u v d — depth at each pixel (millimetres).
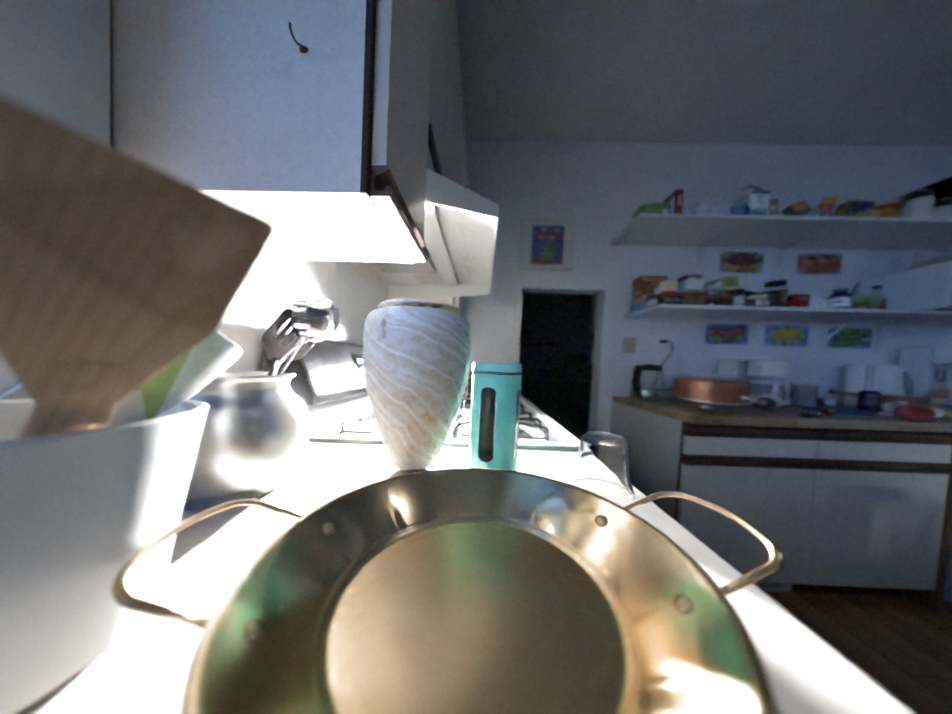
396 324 346
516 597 193
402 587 199
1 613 111
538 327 3803
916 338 1541
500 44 1080
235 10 313
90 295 99
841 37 1027
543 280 1575
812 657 159
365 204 341
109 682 137
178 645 155
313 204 345
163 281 107
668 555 191
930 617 997
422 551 237
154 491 154
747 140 1497
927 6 934
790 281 1545
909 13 954
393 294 1293
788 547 1016
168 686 136
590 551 230
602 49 1088
